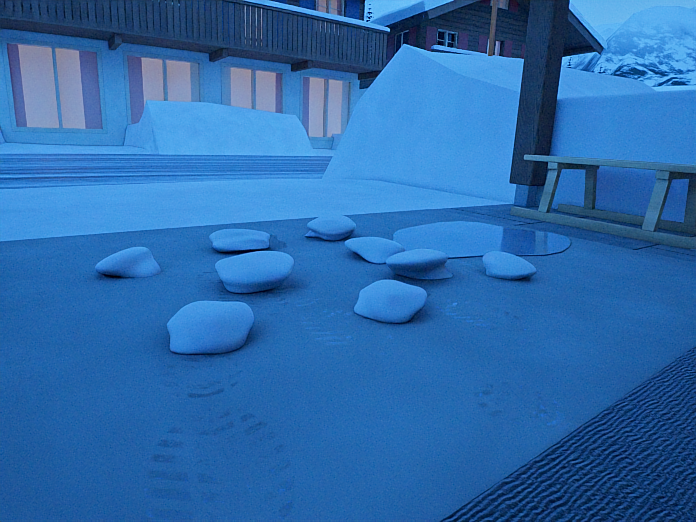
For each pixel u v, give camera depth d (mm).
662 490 343
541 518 314
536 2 1878
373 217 1611
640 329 686
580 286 894
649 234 1384
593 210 1854
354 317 693
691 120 1586
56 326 616
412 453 393
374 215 1656
